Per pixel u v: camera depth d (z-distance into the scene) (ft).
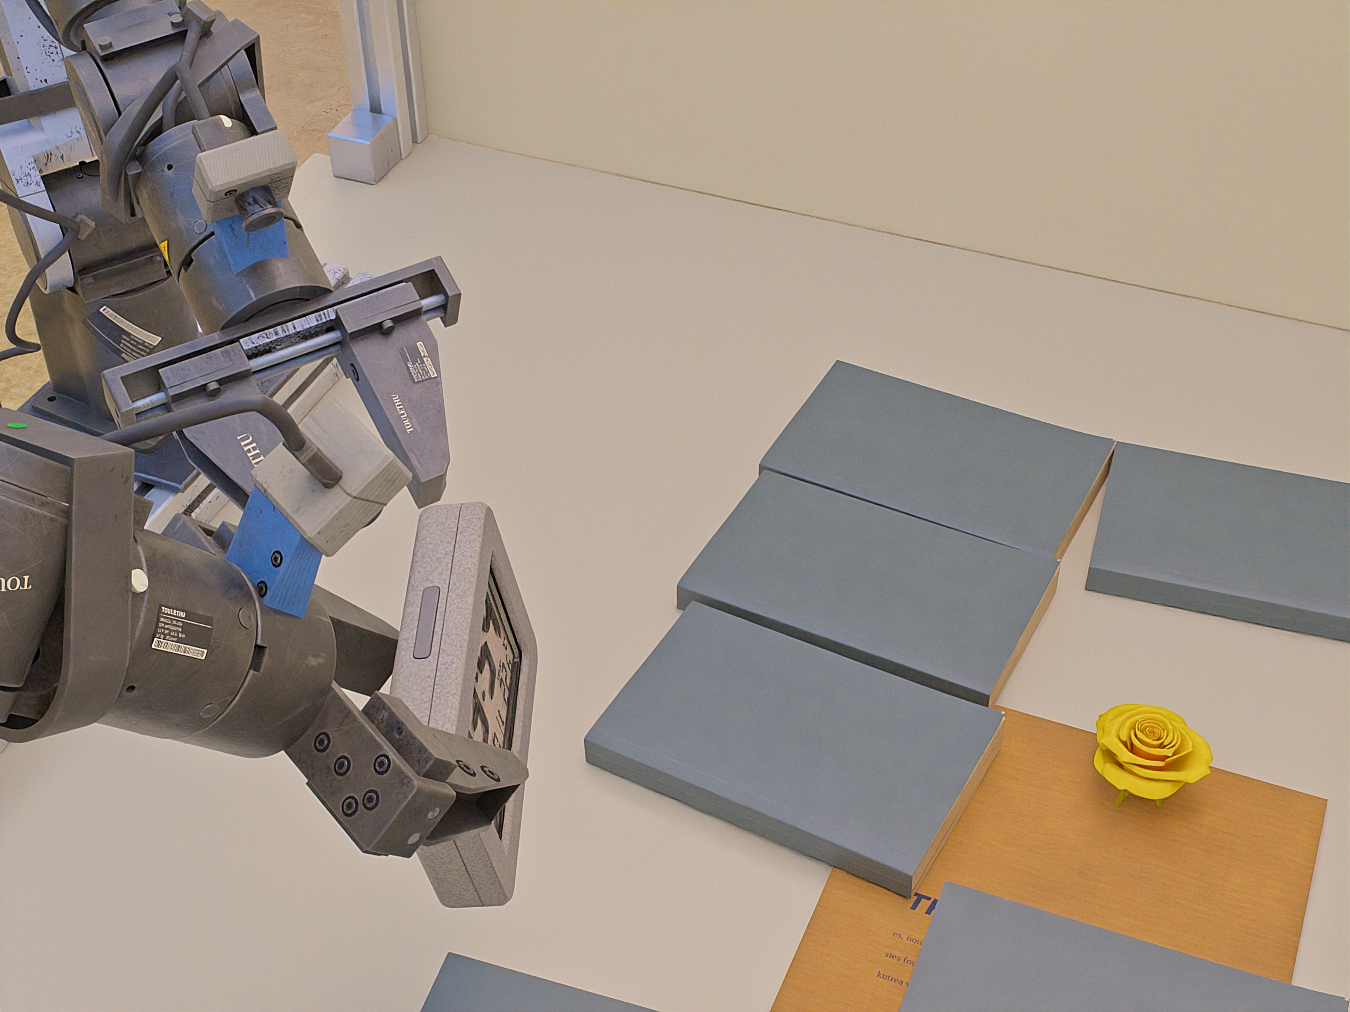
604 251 4.226
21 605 1.584
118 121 2.579
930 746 2.995
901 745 3.000
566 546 3.483
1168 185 3.926
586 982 2.763
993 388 3.833
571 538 3.500
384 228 4.306
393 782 1.848
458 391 3.842
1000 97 3.952
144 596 1.702
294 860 2.938
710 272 4.159
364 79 4.427
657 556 3.460
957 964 2.687
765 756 2.993
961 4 3.856
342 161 4.435
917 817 2.887
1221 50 3.700
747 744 3.013
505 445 3.708
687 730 3.042
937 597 3.267
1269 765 3.067
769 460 3.565
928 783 2.938
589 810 3.008
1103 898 2.855
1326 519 3.419
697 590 3.286
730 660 3.158
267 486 1.854
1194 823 2.963
